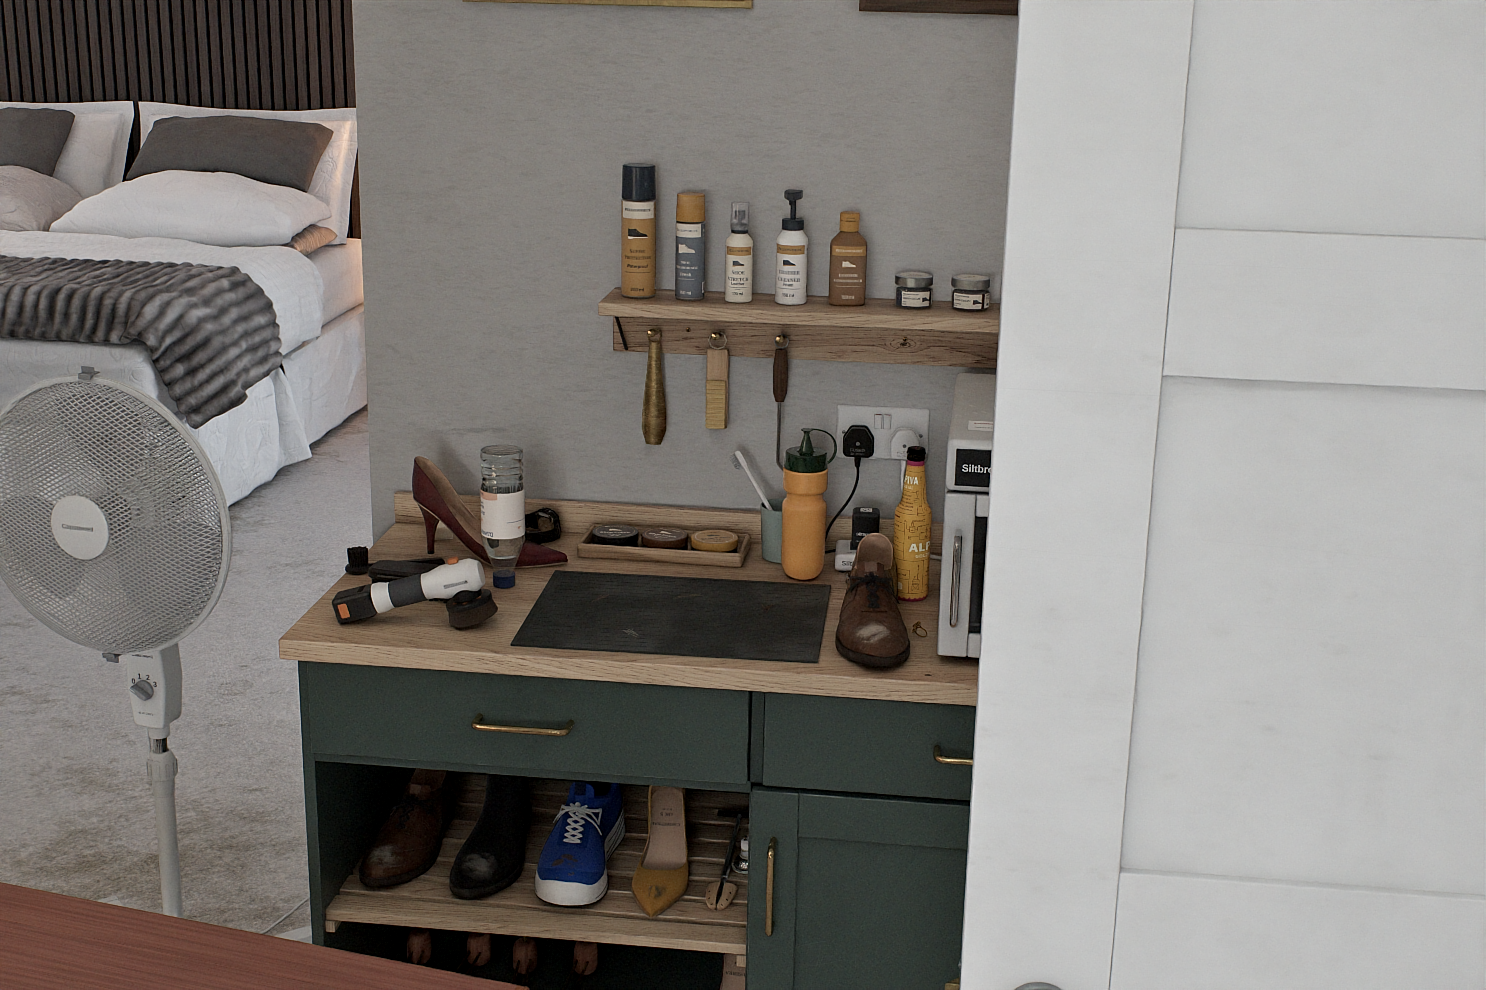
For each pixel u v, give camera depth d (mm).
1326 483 1218
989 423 2506
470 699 2564
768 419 2977
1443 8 1128
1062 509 1236
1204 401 1213
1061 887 1314
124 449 2726
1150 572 1250
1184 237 1177
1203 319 1190
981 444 2420
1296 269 1174
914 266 2879
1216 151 1168
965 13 2742
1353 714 1260
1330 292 1175
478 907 2739
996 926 1329
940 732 2490
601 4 2804
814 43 2804
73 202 6633
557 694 2545
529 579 2817
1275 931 1303
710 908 2749
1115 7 1143
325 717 2600
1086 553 1243
